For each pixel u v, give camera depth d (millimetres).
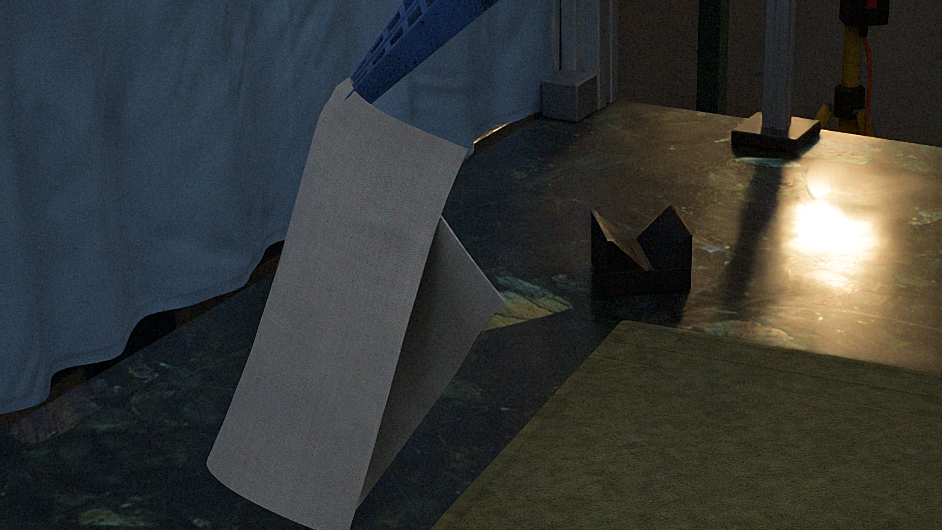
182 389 1118
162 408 1094
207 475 1015
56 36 1071
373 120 704
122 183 1169
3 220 1052
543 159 1502
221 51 1204
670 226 1254
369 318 722
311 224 722
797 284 1245
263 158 1307
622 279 1230
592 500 970
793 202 1394
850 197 1401
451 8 678
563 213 1384
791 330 1176
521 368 1133
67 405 1101
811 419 1051
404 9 711
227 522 967
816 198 1400
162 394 1112
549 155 1511
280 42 1291
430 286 741
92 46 1097
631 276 1230
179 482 1009
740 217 1367
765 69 1509
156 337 1515
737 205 1391
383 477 1008
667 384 1098
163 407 1095
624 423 1052
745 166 1473
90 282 1135
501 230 1354
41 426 1076
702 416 1058
